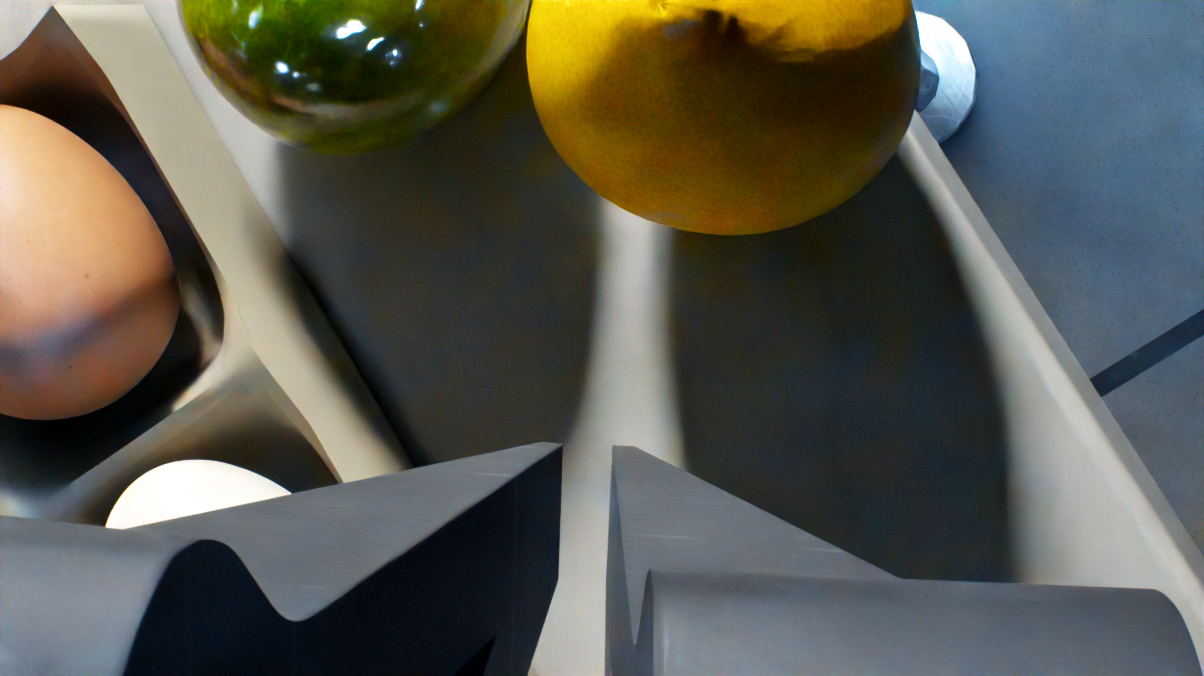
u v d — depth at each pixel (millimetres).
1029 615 79
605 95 305
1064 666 77
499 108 377
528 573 143
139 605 79
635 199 322
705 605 79
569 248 374
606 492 373
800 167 311
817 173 314
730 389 366
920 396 357
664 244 369
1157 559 347
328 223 387
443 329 381
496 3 345
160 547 82
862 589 80
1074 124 1212
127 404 391
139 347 365
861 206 360
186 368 388
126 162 391
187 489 352
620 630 115
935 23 1221
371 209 384
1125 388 1206
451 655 124
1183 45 1195
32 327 353
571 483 375
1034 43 1218
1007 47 1222
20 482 375
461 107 355
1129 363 1206
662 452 370
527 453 145
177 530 114
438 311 381
